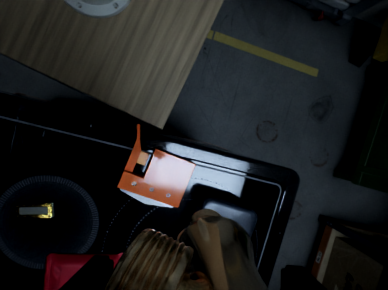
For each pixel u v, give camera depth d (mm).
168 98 387
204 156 389
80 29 352
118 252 382
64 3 345
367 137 1321
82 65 358
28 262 359
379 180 1202
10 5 333
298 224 1502
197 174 392
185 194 392
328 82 1428
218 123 1333
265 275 435
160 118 388
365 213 1588
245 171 405
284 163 1436
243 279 73
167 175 359
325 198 1517
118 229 378
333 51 1411
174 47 380
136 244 71
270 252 432
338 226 1371
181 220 396
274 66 1355
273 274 1510
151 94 382
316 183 1492
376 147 1262
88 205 365
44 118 339
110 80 368
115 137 360
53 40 348
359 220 1585
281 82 1374
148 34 370
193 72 1275
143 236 74
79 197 362
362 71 1462
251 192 413
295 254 1523
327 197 1519
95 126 353
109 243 378
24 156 341
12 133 335
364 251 1260
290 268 80
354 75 1455
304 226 1512
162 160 355
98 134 355
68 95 1177
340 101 1458
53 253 362
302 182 1473
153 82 380
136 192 353
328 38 1396
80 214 365
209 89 1302
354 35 1425
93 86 364
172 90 387
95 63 361
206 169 394
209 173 395
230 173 402
